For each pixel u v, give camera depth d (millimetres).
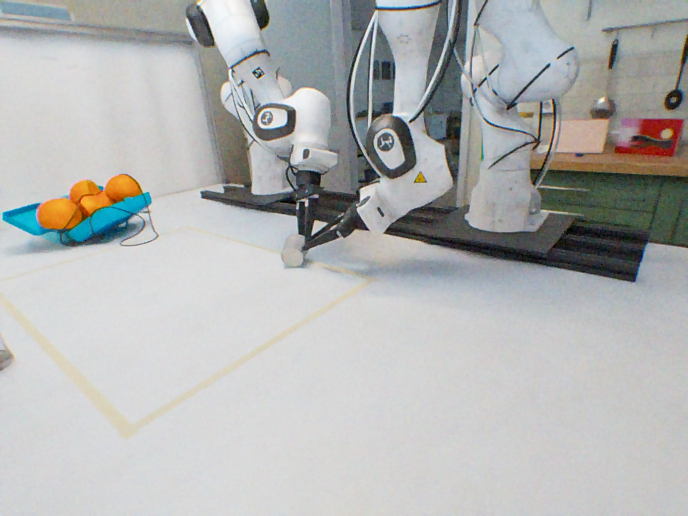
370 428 430
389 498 354
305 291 752
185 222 1259
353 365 534
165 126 1644
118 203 1102
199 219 1284
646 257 819
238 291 767
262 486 371
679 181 1402
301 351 570
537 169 1668
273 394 488
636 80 1811
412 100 758
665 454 382
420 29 641
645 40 1755
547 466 376
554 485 357
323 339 596
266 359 557
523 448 396
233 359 561
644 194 1483
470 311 651
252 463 396
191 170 1759
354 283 774
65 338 637
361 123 7558
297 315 668
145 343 611
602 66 1867
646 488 351
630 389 466
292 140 863
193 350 587
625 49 1805
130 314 702
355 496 357
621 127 1635
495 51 827
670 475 361
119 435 439
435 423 432
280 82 1285
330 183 2867
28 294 804
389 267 839
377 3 639
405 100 762
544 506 340
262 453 406
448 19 753
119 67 1466
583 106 1966
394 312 661
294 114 846
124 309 721
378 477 374
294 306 698
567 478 363
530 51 734
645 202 1483
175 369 546
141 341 617
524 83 766
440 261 855
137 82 1520
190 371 540
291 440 420
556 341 562
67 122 1379
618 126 1910
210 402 481
